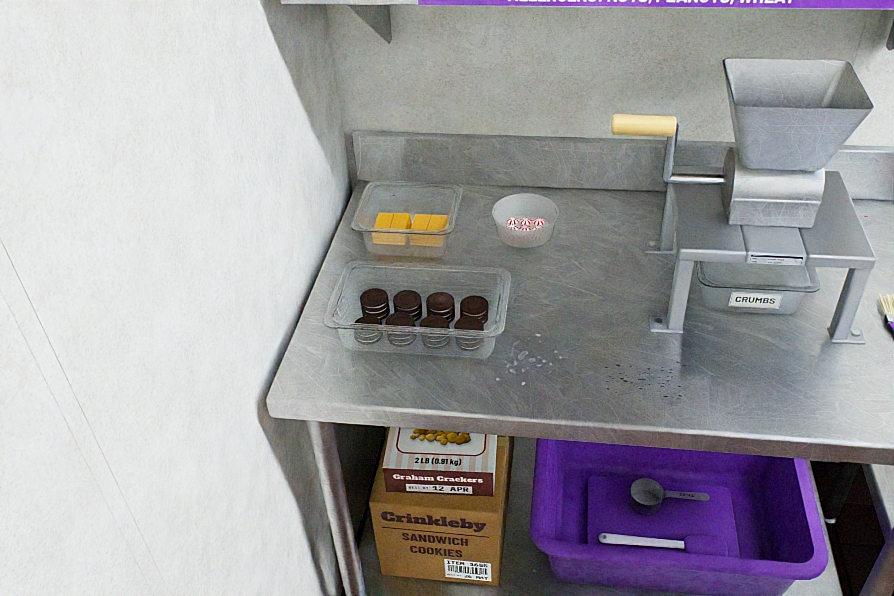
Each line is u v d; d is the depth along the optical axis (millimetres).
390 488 1520
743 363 1187
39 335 691
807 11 1324
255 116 1136
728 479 1803
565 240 1438
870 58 1357
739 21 1348
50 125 690
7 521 663
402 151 1563
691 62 1403
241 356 1133
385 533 1569
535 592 1620
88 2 734
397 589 1638
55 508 727
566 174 1546
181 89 918
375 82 1507
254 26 1115
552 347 1230
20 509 679
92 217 759
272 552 1305
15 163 649
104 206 778
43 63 677
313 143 1399
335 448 1308
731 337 1230
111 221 791
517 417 1127
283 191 1265
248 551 1200
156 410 901
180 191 928
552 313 1289
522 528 1735
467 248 1431
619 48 1404
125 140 808
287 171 1278
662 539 1670
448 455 1500
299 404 1168
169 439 935
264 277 1204
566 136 1523
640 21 1371
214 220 1022
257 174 1155
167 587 950
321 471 1328
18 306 662
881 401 1120
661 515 1725
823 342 1214
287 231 1293
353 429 1786
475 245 1437
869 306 1271
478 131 1541
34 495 696
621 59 1416
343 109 1551
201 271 994
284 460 1339
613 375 1179
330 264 1412
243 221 1114
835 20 1327
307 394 1176
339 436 1673
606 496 1768
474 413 1135
